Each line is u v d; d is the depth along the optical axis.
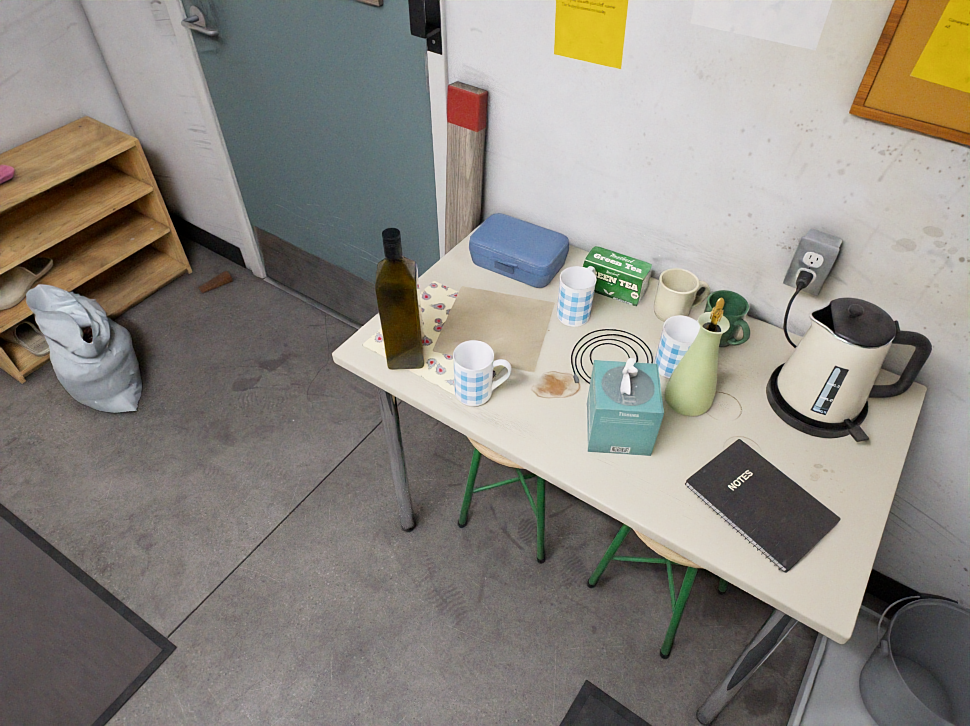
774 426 1.269
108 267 2.401
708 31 1.175
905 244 1.208
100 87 2.399
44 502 1.992
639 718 1.600
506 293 1.521
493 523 1.953
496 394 1.319
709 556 1.089
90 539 1.912
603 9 1.255
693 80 1.243
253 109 2.059
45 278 2.338
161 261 2.685
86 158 2.202
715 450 1.231
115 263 2.417
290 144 2.062
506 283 1.545
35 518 1.956
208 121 2.210
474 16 1.421
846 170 1.187
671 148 1.351
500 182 1.667
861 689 1.601
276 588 1.817
